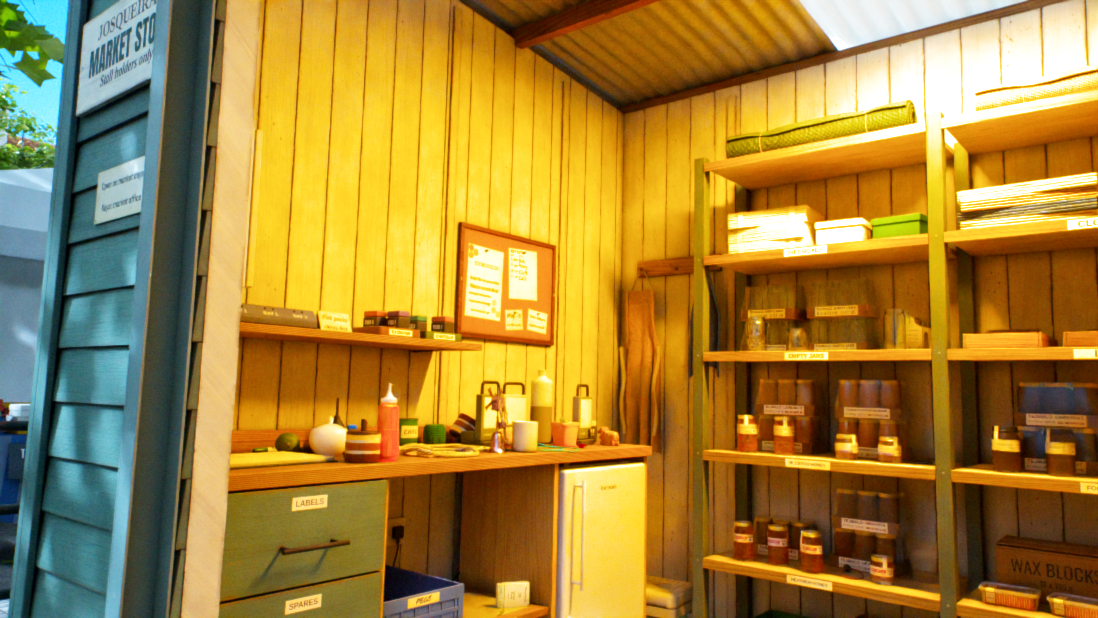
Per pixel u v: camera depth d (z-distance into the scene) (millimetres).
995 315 2665
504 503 2596
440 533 2731
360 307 2517
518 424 2419
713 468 3270
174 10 1508
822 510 2967
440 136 2824
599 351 3508
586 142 3510
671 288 3486
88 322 1778
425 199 2754
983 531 2616
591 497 2584
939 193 2440
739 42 3147
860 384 2754
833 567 2729
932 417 2758
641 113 3687
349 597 1843
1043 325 2575
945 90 2839
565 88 3396
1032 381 2579
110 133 1820
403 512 2610
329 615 1800
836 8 2880
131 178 1689
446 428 2753
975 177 2747
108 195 1759
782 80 3247
